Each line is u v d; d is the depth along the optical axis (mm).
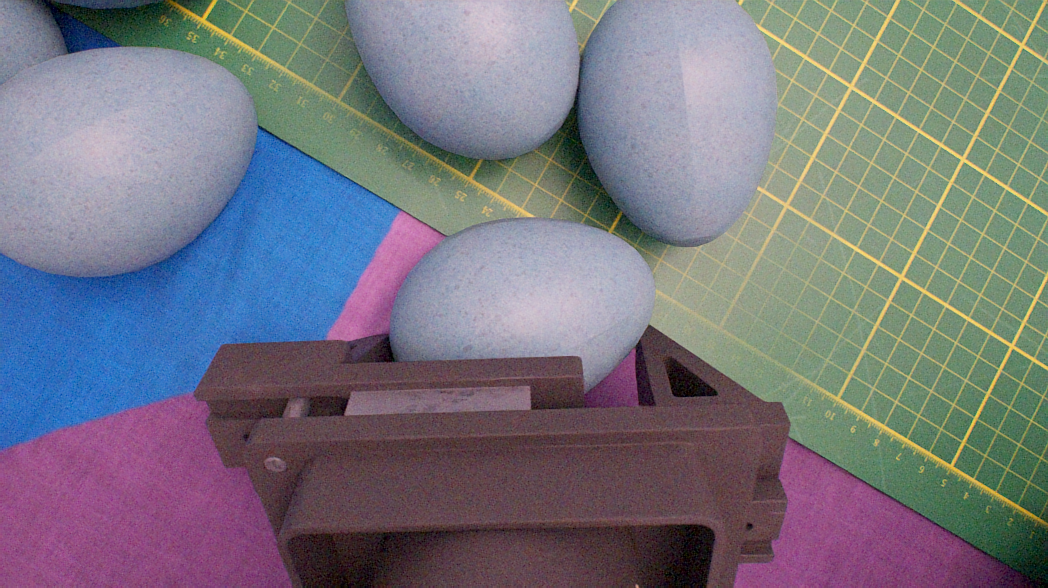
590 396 239
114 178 171
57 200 168
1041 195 258
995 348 254
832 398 246
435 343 182
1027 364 255
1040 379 255
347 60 230
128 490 222
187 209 188
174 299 225
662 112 185
